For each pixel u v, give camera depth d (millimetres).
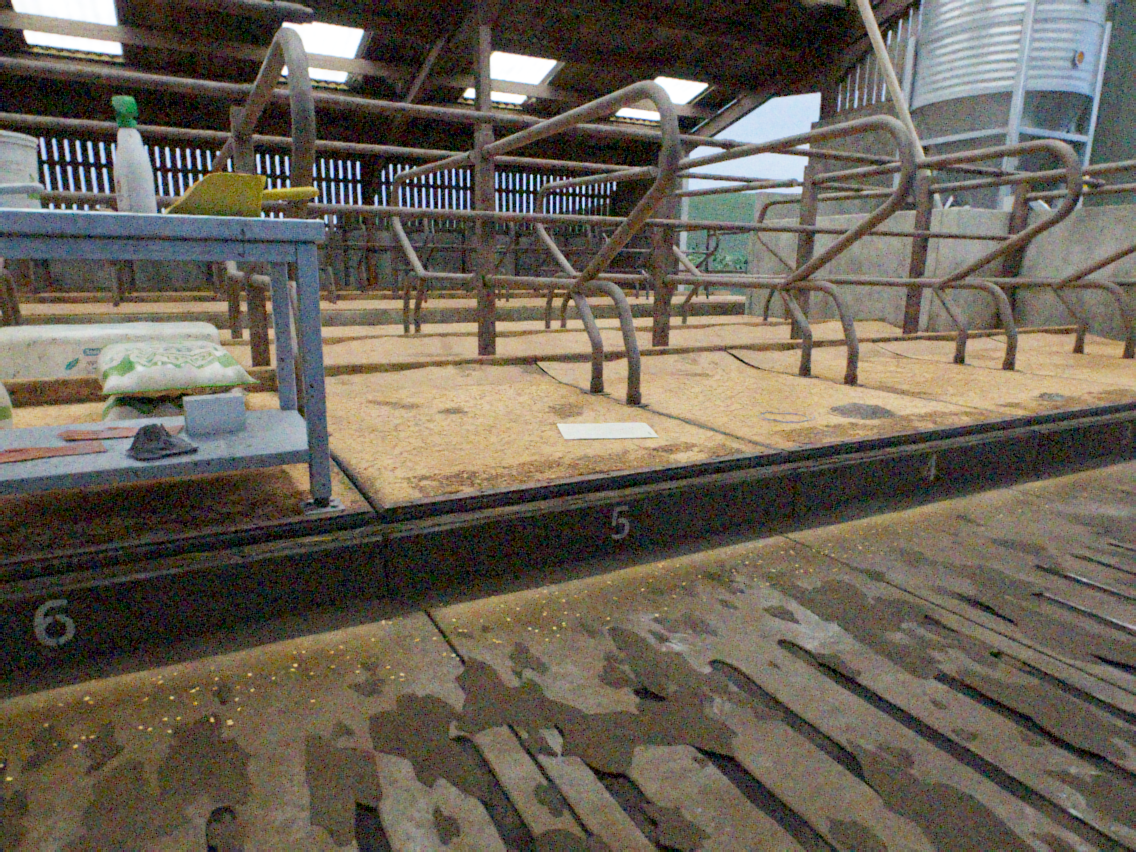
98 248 1289
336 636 1479
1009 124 6816
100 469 1365
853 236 3206
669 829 979
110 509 1557
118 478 1380
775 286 3655
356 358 4040
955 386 3285
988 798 1048
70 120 3523
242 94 2795
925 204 5424
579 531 1773
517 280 3575
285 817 997
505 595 1669
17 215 1217
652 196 2513
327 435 1540
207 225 1346
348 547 1512
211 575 1398
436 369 3279
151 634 1370
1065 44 6677
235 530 1447
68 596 1293
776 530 2069
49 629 1290
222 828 974
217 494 1663
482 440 2204
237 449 1520
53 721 1200
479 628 1517
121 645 1349
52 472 1343
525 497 1736
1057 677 1366
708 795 1047
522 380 3323
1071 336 5543
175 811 1004
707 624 1542
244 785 1055
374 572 1550
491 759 1117
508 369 3434
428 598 1609
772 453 2086
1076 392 3174
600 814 1008
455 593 1636
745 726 1204
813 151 4143
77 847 942
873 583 1755
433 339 4551
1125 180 7619
